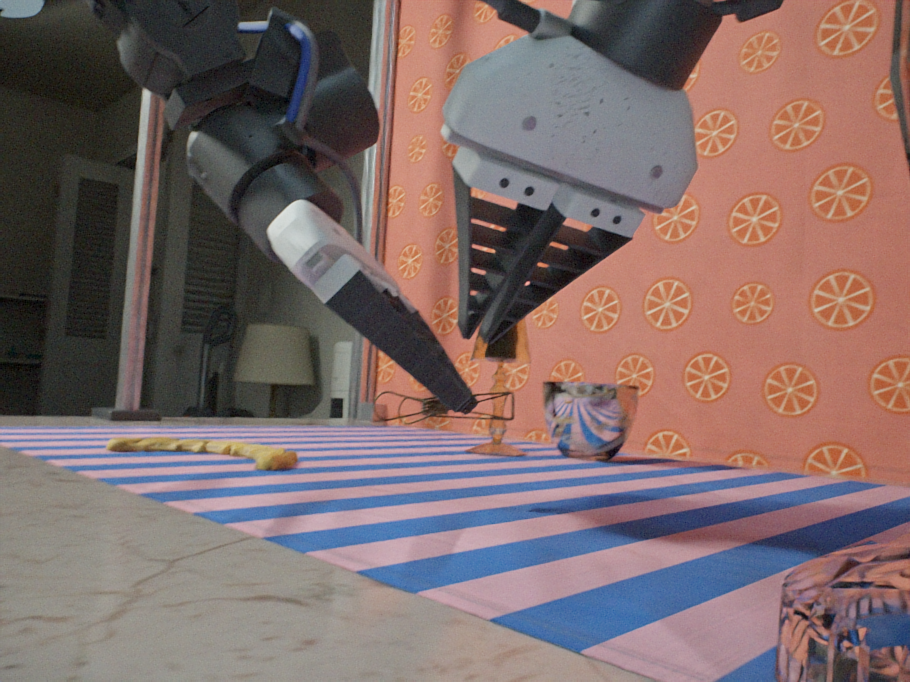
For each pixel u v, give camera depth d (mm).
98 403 3980
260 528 285
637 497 432
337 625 180
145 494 348
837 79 693
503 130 279
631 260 835
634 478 530
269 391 2733
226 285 2958
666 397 789
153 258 4401
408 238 1116
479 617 193
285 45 424
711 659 169
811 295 693
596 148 295
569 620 192
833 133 691
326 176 2580
